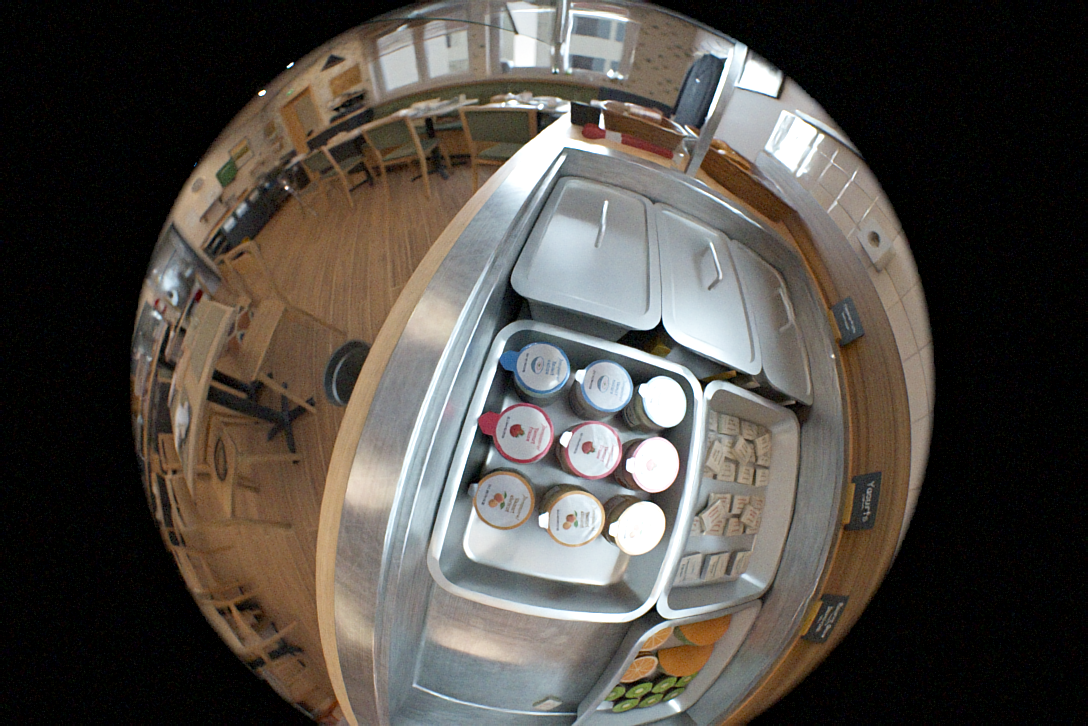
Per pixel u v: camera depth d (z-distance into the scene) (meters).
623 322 0.245
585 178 0.347
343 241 1.434
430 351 0.162
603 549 0.264
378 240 1.409
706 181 0.310
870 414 0.113
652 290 0.262
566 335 0.280
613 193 0.342
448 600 0.234
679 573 0.235
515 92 1.196
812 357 0.244
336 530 0.123
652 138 0.324
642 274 0.278
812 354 0.244
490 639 0.215
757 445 0.286
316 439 0.975
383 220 1.493
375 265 1.325
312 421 1.002
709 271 0.293
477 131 0.882
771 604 0.142
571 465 0.229
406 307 0.178
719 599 0.184
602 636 0.218
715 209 0.297
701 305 0.269
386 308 1.216
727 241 0.321
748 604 0.165
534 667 0.196
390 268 1.312
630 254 0.288
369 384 0.158
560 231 0.296
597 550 0.264
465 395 0.235
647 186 0.320
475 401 0.254
